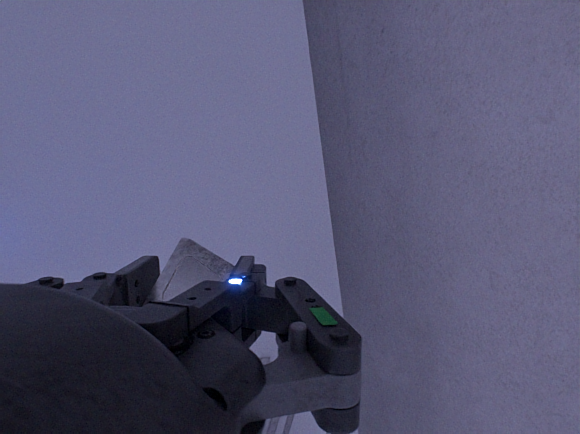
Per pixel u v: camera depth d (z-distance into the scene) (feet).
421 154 1.861
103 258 0.982
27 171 0.854
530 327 1.710
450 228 1.860
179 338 0.307
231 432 0.230
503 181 1.615
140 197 1.033
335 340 0.306
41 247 0.885
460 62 1.605
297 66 1.382
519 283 1.689
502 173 1.609
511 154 1.561
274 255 1.388
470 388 2.045
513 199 1.606
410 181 1.951
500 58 1.491
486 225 1.724
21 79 0.831
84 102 0.919
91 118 0.933
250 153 1.273
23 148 0.845
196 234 1.161
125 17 0.965
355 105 2.068
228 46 1.178
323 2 2.028
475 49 1.547
